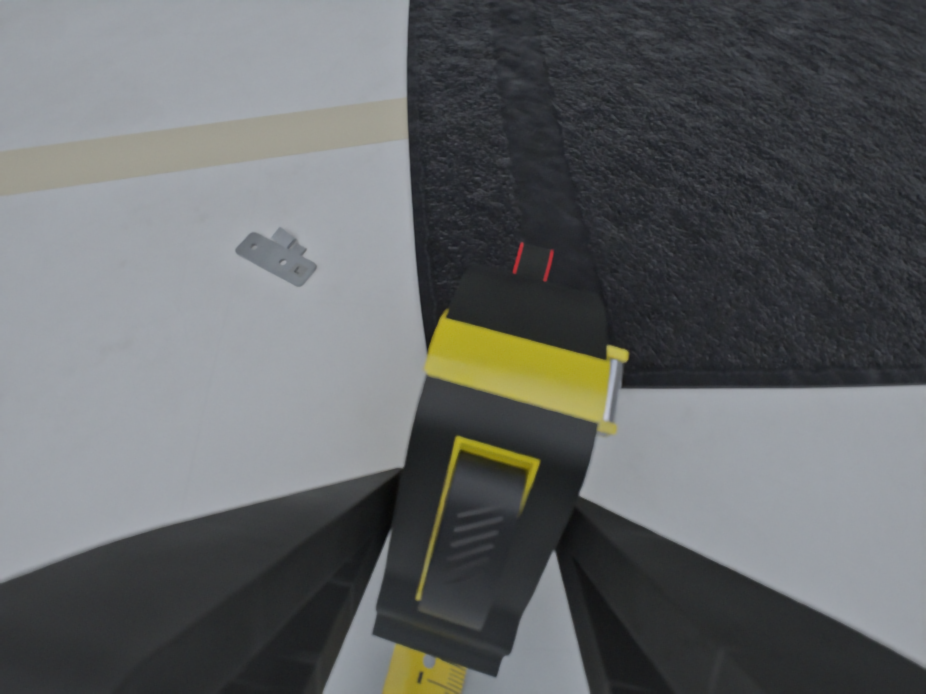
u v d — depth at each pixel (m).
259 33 0.228
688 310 0.157
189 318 0.159
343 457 0.139
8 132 0.198
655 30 0.223
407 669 0.106
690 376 0.147
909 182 0.182
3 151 0.193
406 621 0.091
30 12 0.235
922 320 0.156
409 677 0.105
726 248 0.168
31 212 0.179
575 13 0.229
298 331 0.157
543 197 0.178
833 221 0.174
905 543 0.130
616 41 0.220
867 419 0.145
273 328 0.158
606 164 0.186
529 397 0.071
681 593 0.050
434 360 0.073
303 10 0.236
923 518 0.132
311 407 0.146
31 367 0.151
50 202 0.181
